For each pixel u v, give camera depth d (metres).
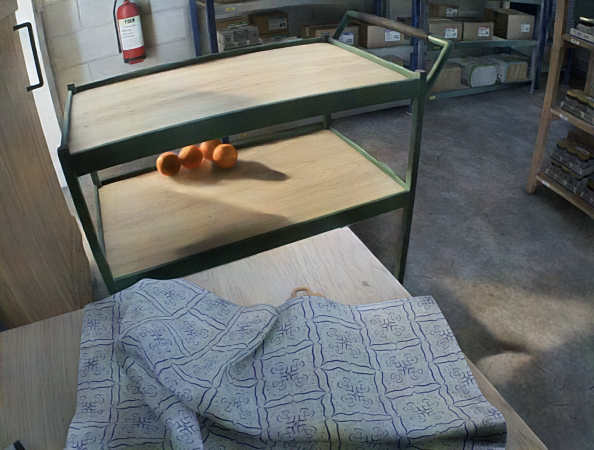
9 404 0.347
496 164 2.522
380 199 1.224
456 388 0.359
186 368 0.368
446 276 1.774
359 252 0.524
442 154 2.634
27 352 0.404
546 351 1.403
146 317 0.402
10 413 0.339
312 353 0.379
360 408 0.337
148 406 0.354
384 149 2.702
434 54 3.585
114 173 2.628
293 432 0.320
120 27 2.349
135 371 0.349
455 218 2.096
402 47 2.816
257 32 2.449
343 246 0.534
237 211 1.237
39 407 0.349
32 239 1.040
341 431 0.313
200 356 0.393
